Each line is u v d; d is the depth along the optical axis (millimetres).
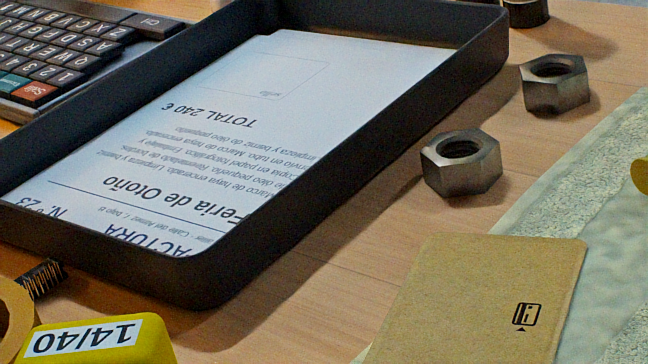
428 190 469
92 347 310
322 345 391
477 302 385
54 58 648
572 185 443
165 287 421
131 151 542
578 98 506
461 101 532
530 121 505
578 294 381
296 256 445
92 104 568
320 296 417
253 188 485
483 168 453
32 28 704
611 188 436
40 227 461
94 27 682
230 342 403
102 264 444
